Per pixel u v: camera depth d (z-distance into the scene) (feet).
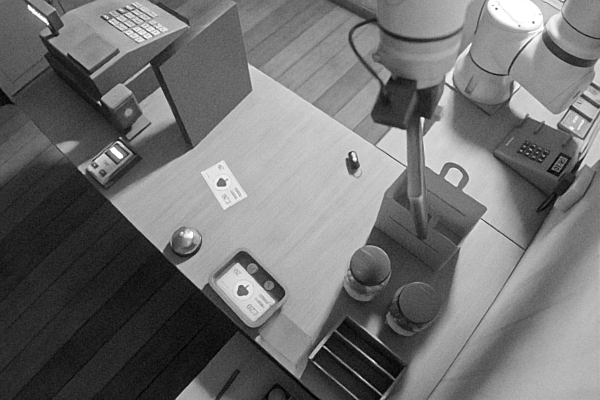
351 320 2.905
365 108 7.895
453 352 3.108
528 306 2.320
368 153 3.897
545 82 3.291
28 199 7.198
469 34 7.450
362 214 3.628
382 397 2.776
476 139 3.949
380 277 2.812
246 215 3.645
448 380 2.824
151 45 3.908
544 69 3.227
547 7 4.824
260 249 3.507
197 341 6.094
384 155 3.885
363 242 3.517
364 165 3.841
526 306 2.357
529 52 3.322
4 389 5.748
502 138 3.951
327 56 8.505
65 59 3.769
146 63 4.000
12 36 7.235
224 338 6.110
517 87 4.191
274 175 3.813
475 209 3.104
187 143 3.988
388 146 3.927
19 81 7.918
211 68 3.504
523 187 3.714
